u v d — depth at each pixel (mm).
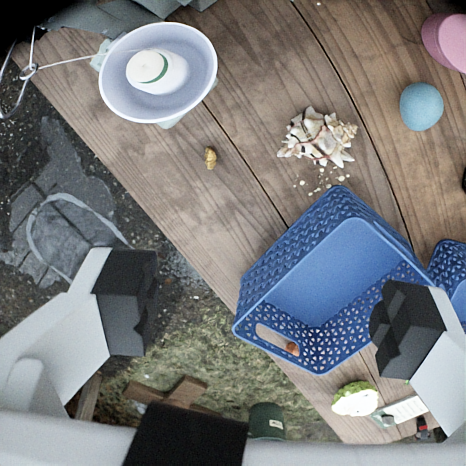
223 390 2251
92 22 171
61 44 285
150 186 498
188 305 1723
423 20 274
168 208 531
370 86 374
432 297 78
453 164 454
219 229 565
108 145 435
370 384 865
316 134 389
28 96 844
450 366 72
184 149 455
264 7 286
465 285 635
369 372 859
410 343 75
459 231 550
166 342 1922
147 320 77
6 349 51
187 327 1837
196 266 622
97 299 65
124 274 68
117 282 66
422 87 330
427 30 274
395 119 410
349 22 298
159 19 255
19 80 775
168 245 1457
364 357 814
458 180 474
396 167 471
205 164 476
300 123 396
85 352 68
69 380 67
